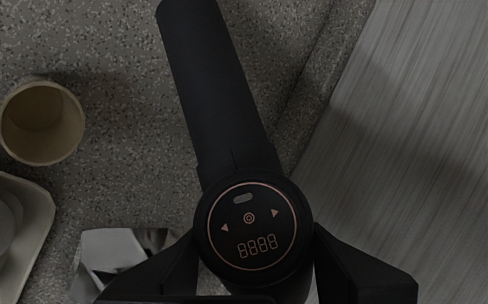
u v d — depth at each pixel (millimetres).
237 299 126
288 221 179
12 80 316
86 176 372
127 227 409
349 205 353
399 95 340
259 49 397
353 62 393
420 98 322
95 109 353
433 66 318
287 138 417
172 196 417
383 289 122
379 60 367
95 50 335
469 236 259
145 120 376
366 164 351
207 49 250
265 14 386
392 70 352
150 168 396
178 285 163
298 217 179
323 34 413
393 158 329
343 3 400
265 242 179
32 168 349
